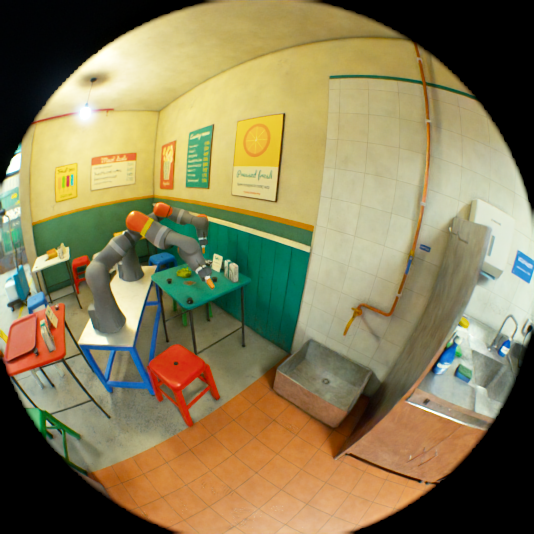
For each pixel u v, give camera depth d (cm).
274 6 42.4
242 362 174.2
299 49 92.1
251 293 201.1
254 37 82.3
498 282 59.7
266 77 121.4
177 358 116.3
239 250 196.5
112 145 220.2
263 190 159.0
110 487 43.5
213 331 207.8
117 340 103.0
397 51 50.8
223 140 174.1
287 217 152.9
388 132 86.0
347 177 113.8
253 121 144.3
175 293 134.7
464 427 36.6
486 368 56.3
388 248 109.1
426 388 52.1
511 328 51.4
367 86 79.8
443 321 53.0
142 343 174.9
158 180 290.3
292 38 80.6
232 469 84.7
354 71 79.4
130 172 264.6
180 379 101.8
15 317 128.5
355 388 143.0
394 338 117.3
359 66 75.1
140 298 147.5
